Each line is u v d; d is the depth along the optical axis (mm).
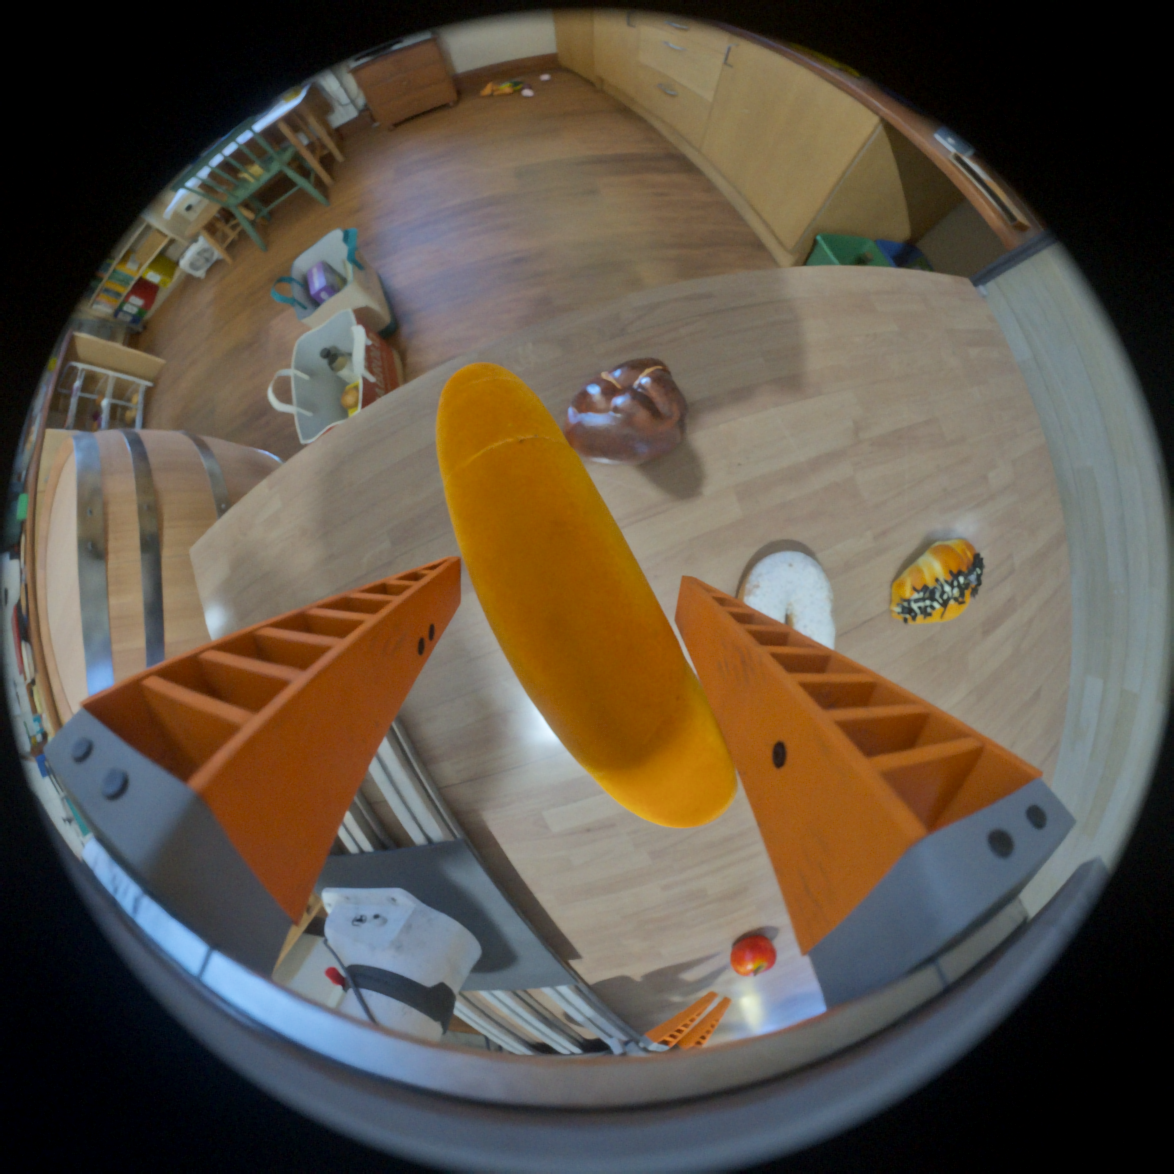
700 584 117
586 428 311
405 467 359
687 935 415
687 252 1024
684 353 343
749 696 71
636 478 357
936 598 311
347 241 730
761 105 404
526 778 390
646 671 102
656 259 1031
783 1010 451
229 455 583
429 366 1087
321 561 370
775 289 330
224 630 382
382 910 352
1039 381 281
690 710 106
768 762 60
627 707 100
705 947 419
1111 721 225
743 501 357
